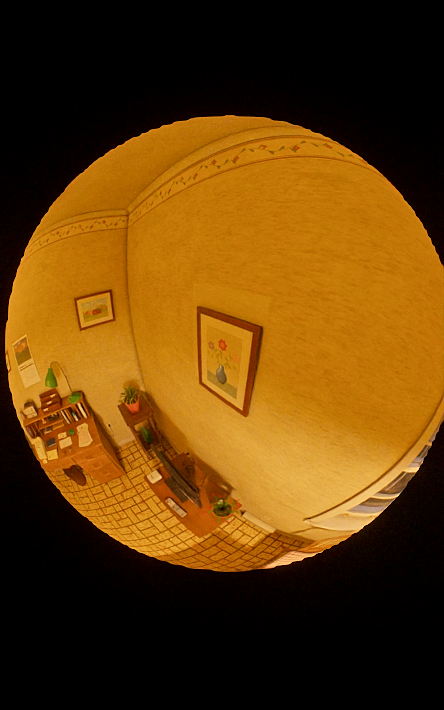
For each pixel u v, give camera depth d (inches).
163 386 48.04
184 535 31.38
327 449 16.35
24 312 20.32
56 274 28.15
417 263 5.92
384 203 5.73
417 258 5.70
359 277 10.49
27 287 18.85
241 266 18.08
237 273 18.74
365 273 10.01
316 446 17.42
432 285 5.14
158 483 34.57
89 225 30.19
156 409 65.71
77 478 31.85
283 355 17.76
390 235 7.04
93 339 45.34
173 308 30.78
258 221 14.80
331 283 12.33
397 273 7.91
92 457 34.97
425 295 6.21
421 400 7.53
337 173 7.27
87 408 45.21
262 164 11.37
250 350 19.81
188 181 18.81
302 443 18.87
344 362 13.32
